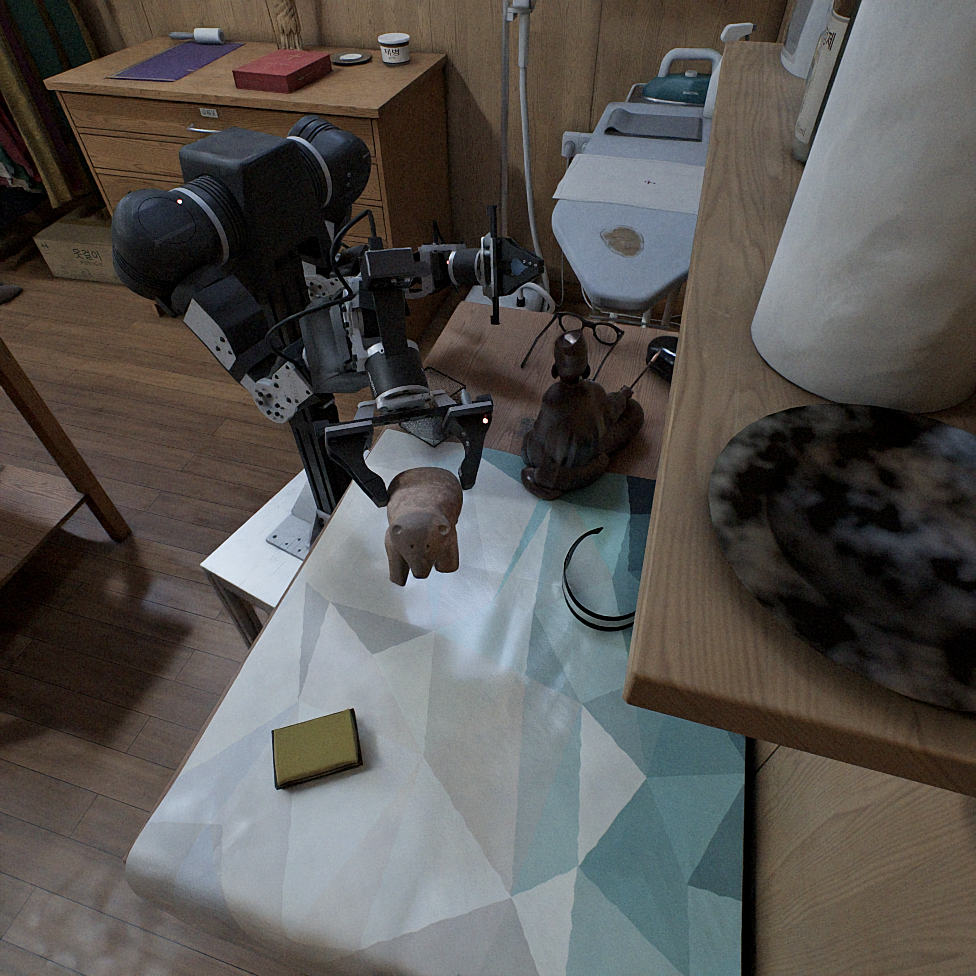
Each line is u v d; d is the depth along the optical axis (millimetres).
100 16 2569
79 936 1259
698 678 215
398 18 2269
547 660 729
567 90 2278
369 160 930
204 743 669
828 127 268
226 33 2476
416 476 590
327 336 668
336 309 664
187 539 1946
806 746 217
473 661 729
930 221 244
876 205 253
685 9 2020
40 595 1813
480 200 2660
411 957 540
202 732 678
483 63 2293
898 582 237
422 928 553
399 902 566
